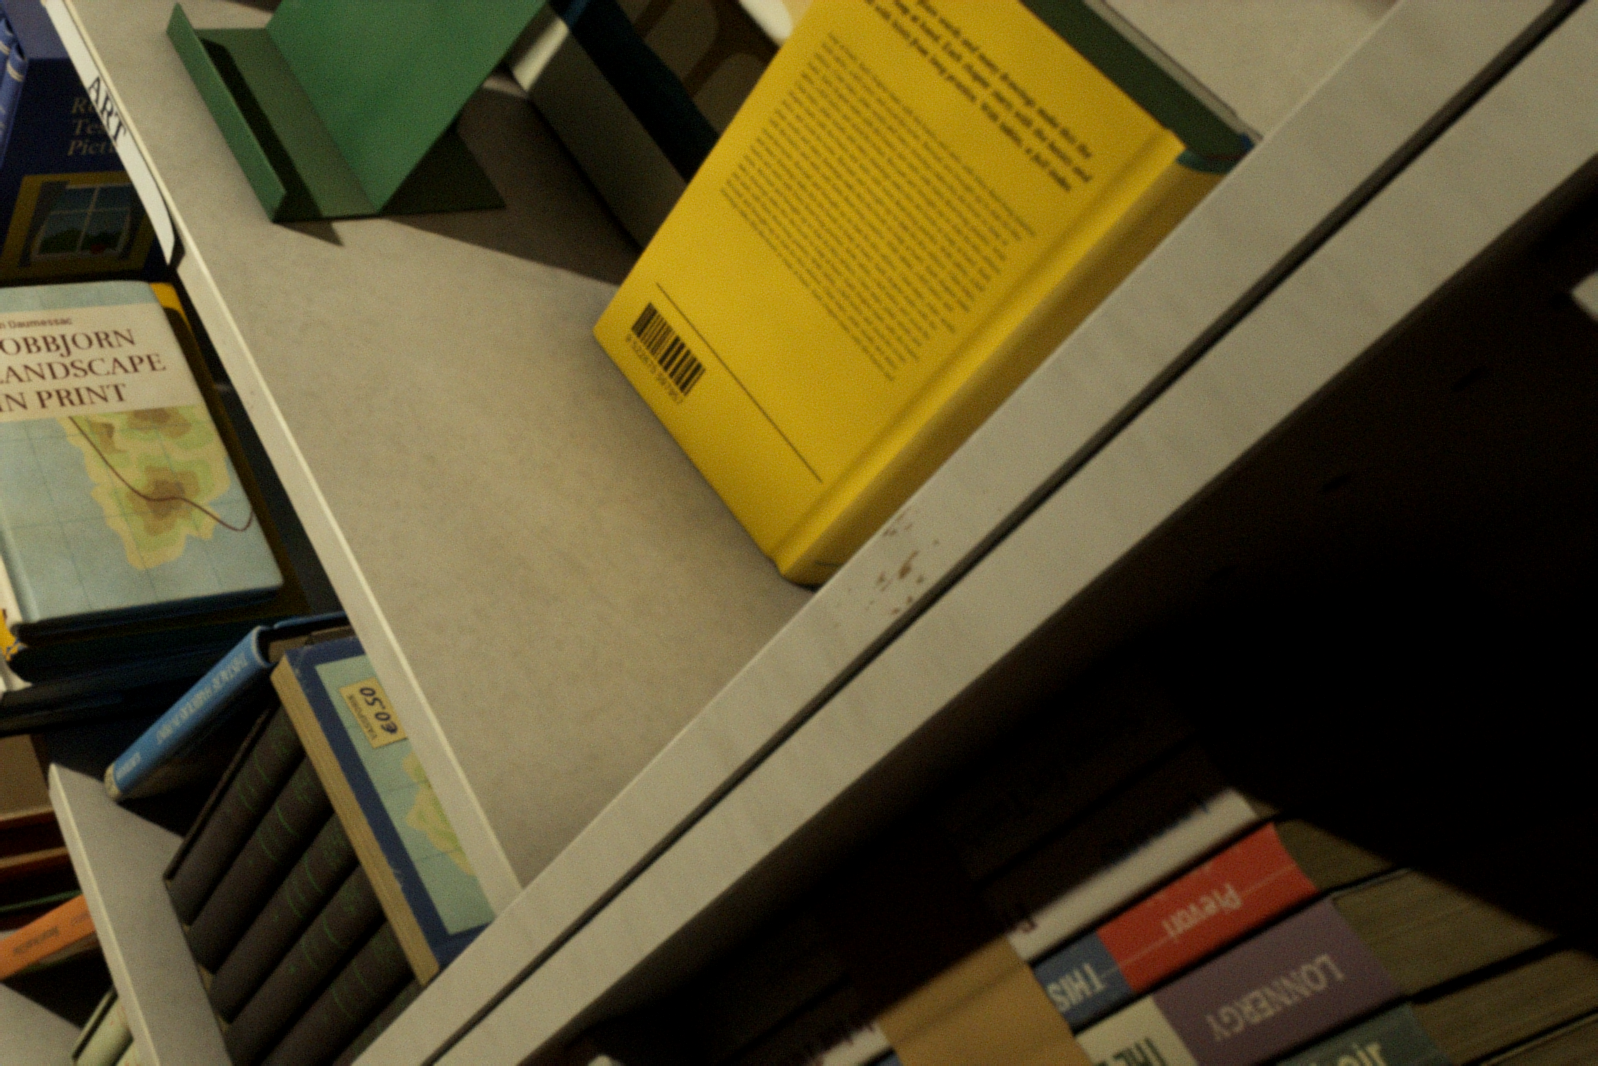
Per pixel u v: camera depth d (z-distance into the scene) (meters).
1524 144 0.232
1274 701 0.335
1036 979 0.363
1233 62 0.531
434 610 0.548
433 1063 0.527
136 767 0.795
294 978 0.690
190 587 0.819
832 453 0.566
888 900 0.397
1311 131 0.258
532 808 0.507
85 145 0.936
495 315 0.654
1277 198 0.263
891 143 0.525
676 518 0.603
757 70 0.651
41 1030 1.018
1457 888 0.314
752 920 0.426
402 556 0.560
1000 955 0.369
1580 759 0.348
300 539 0.977
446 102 0.647
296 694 0.618
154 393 0.899
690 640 0.566
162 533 0.838
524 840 0.498
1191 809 0.326
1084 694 0.345
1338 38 0.501
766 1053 0.439
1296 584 0.344
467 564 0.565
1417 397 0.276
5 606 0.792
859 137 0.535
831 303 0.556
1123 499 0.293
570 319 0.663
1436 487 0.322
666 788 0.409
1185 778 0.326
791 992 0.429
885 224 0.532
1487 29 0.235
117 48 0.710
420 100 0.659
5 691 0.808
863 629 0.348
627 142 0.705
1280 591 0.344
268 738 0.691
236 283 0.630
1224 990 0.323
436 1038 0.517
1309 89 0.511
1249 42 0.525
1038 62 0.478
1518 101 0.232
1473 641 0.363
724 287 0.595
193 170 0.668
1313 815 0.318
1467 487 0.329
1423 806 0.327
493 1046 0.489
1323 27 0.505
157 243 1.023
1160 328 0.283
